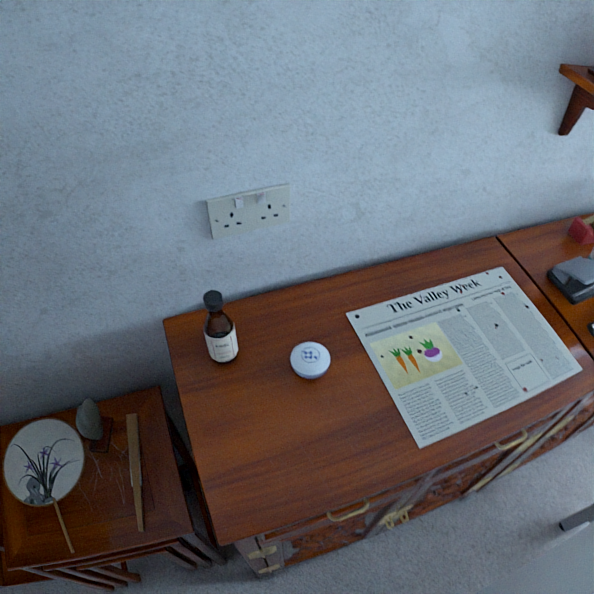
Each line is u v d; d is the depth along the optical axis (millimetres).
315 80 621
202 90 574
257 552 825
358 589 1254
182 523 824
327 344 835
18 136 513
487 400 761
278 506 643
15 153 529
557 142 898
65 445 909
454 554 1320
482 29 626
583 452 1538
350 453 701
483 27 623
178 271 817
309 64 597
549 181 999
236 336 841
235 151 670
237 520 627
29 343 807
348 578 1278
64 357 876
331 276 944
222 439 710
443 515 1410
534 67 715
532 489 1455
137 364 982
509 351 828
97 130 559
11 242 630
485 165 882
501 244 1038
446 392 771
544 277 962
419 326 863
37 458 882
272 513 636
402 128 742
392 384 781
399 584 1262
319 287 924
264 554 863
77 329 831
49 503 818
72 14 426
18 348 805
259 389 771
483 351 828
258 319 868
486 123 792
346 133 714
